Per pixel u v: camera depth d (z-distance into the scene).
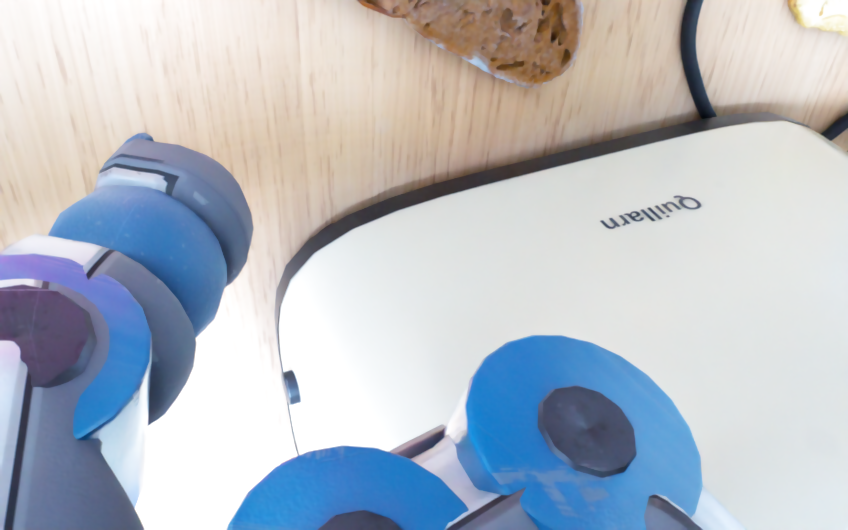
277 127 0.276
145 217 0.099
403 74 0.283
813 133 0.350
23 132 0.244
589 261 0.269
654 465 0.072
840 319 0.247
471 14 0.266
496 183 0.306
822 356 0.235
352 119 0.286
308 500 0.062
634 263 0.268
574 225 0.285
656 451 0.073
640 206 0.293
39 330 0.080
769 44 0.345
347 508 0.062
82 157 0.256
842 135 0.402
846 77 0.377
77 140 0.252
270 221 0.298
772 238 0.278
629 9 0.305
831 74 0.372
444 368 0.239
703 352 0.237
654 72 0.329
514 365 0.077
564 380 0.077
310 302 0.284
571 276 0.264
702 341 0.240
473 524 0.063
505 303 0.255
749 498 0.200
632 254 0.272
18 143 0.245
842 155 0.331
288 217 0.300
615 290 0.258
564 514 0.066
